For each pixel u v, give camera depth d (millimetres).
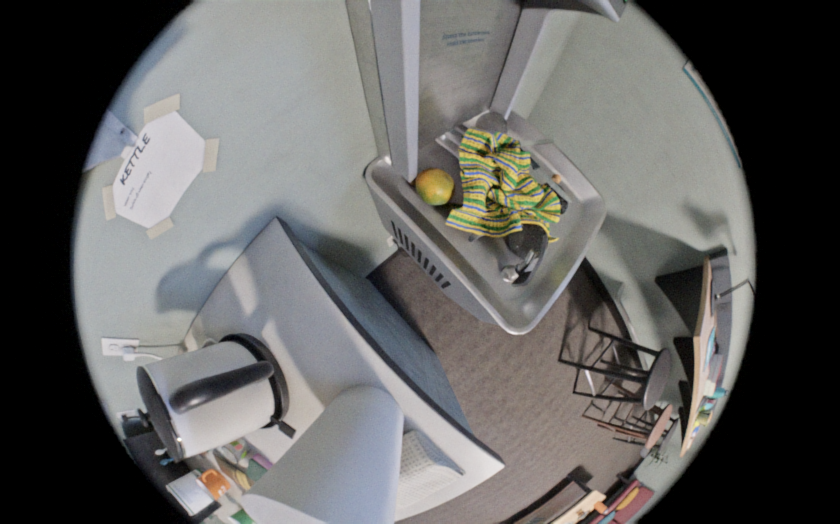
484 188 353
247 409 172
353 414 179
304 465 86
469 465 234
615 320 1109
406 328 956
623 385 993
